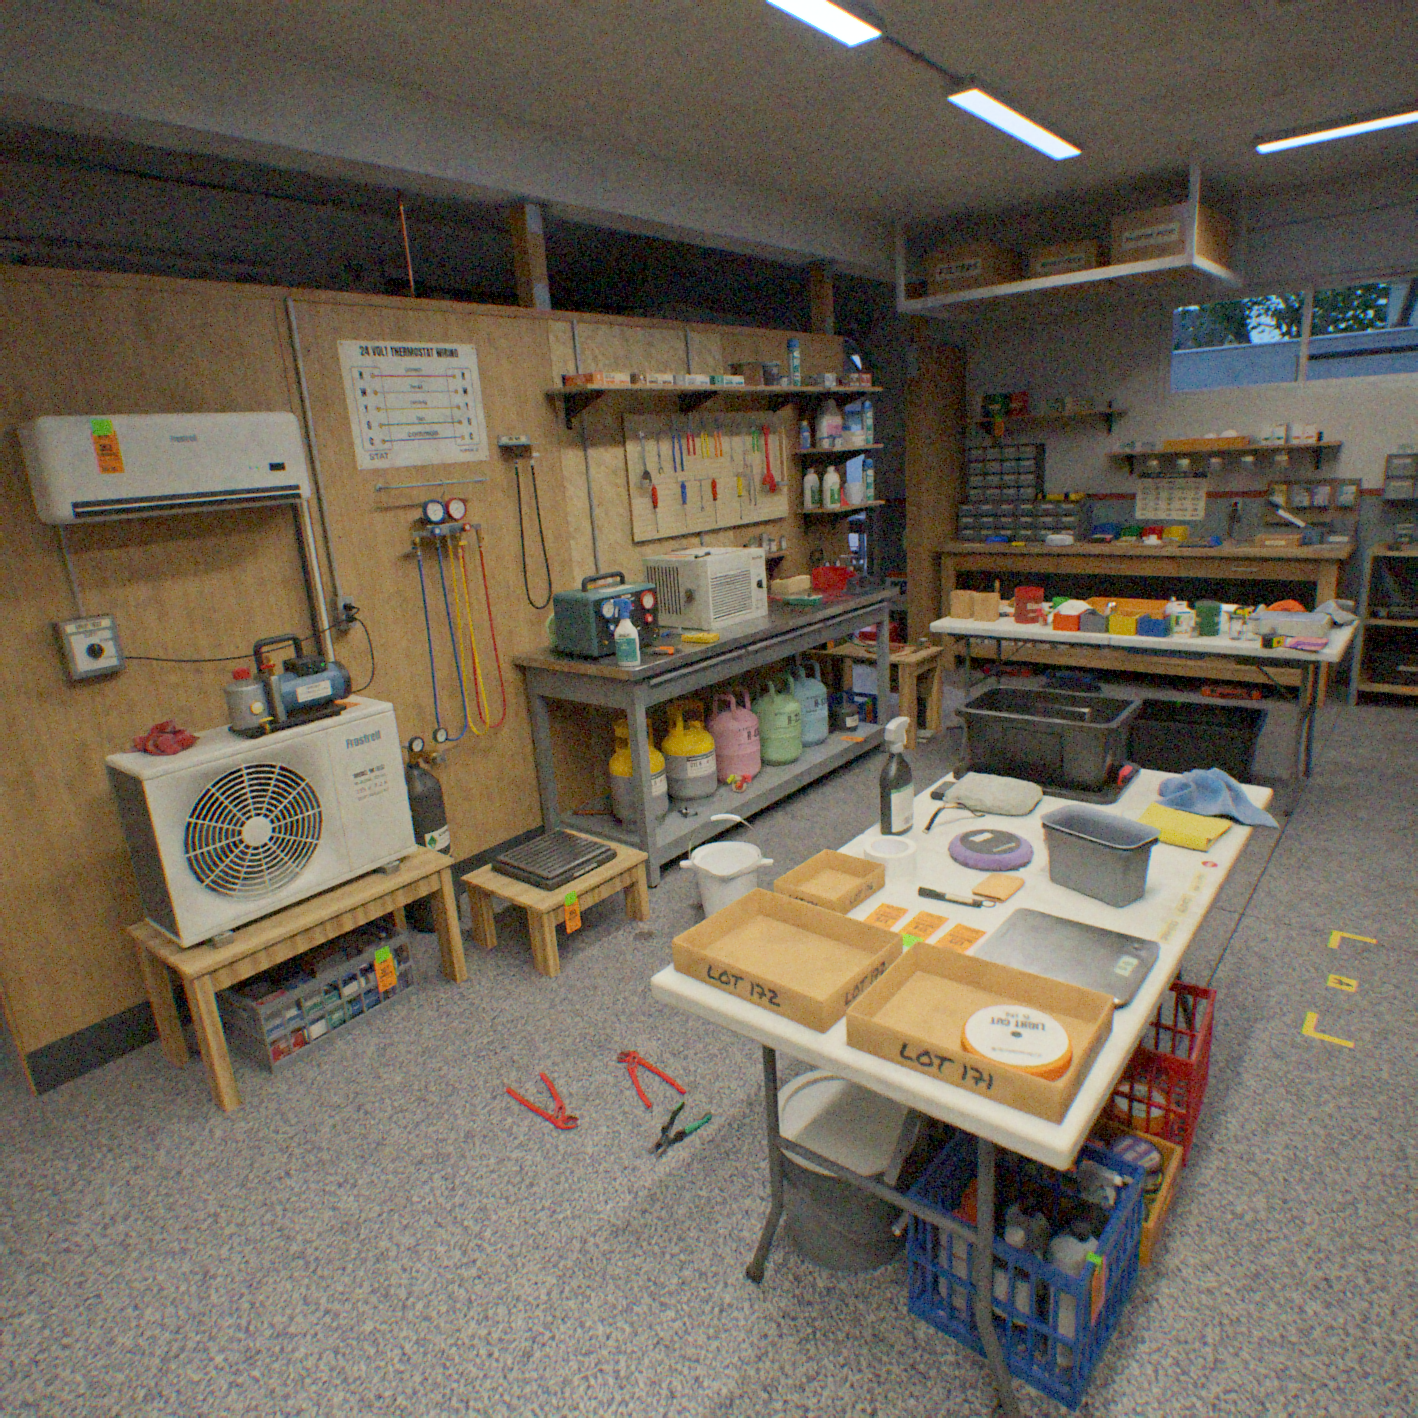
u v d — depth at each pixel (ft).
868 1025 4.562
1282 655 12.034
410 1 8.208
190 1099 8.386
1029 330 20.643
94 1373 5.784
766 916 6.012
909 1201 5.125
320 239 16.220
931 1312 5.740
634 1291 6.147
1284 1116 7.263
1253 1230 6.257
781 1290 6.080
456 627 11.596
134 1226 6.955
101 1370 5.802
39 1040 8.526
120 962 9.001
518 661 12.257
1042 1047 4.394
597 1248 6.508
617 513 13.527
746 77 10.470
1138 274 16.209
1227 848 6.530
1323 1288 5.792
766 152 13.212
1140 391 19.523
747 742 13.721
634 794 12.162
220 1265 6.557
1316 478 17.922
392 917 10.601
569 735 13.299
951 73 10.739
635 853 10.949
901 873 6.449
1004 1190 6.461
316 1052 8.967
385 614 10.811
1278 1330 5.546
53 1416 5.518
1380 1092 7.434
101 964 8.870
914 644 17.138
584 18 8.780
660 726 14.805
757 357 15.636
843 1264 6.156
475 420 11.451
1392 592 17.592
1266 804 7.312
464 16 8.563
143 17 8.073
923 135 12.913
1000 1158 6.400
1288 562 16.942
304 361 9.727
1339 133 13.425
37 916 8.406
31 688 8.173
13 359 7.790
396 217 14.771
